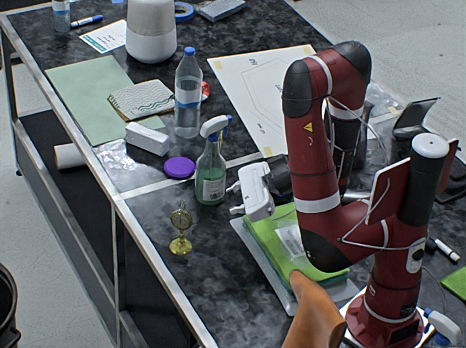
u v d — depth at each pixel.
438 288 2.464
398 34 5.103
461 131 4.416
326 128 2.131
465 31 5.177
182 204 2.421
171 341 2.895
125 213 2.622
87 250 3.188
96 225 3.290
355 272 2.492
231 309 2.361
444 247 2.566
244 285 2.430
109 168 2.774
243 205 2.394
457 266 2.534
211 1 3.619
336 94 2.051
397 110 3.108
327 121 2.118
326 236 2.025
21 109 4.339
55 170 3.517
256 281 2.444
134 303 3.012
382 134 2.995
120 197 2.674
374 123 3.042
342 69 1.963
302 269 2.414
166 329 2.932
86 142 2.867
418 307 2.405
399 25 5.182
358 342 2.277
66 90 3.078
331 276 2.400
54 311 3.373
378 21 5.203
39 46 3.286
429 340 2.319
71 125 2.931
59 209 3.379
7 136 4.171
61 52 3.264
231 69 3.238
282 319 2.344
